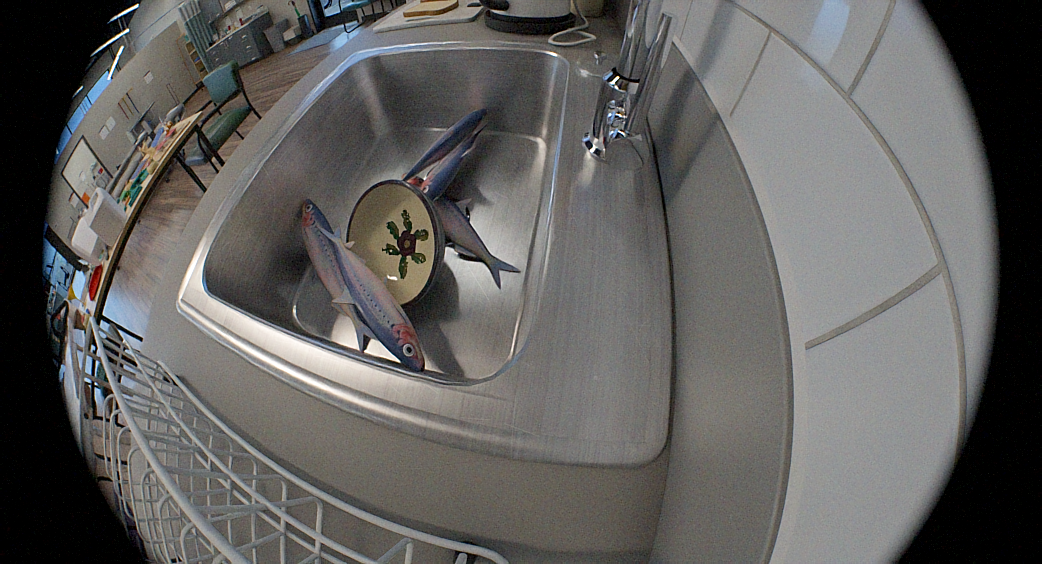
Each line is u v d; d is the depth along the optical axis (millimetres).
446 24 467
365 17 3131
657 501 136
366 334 342
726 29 132
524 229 431
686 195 199
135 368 71
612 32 462
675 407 163
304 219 353
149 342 150
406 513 131
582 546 124
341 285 345
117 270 1095
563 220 228
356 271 325
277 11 2659
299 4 2680
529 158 501
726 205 143
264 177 282
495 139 525
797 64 76
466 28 448
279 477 106
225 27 2420
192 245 216
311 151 361
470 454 153
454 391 169
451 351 348
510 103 476
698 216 178
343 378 167
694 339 161
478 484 144
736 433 98
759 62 106
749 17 102
